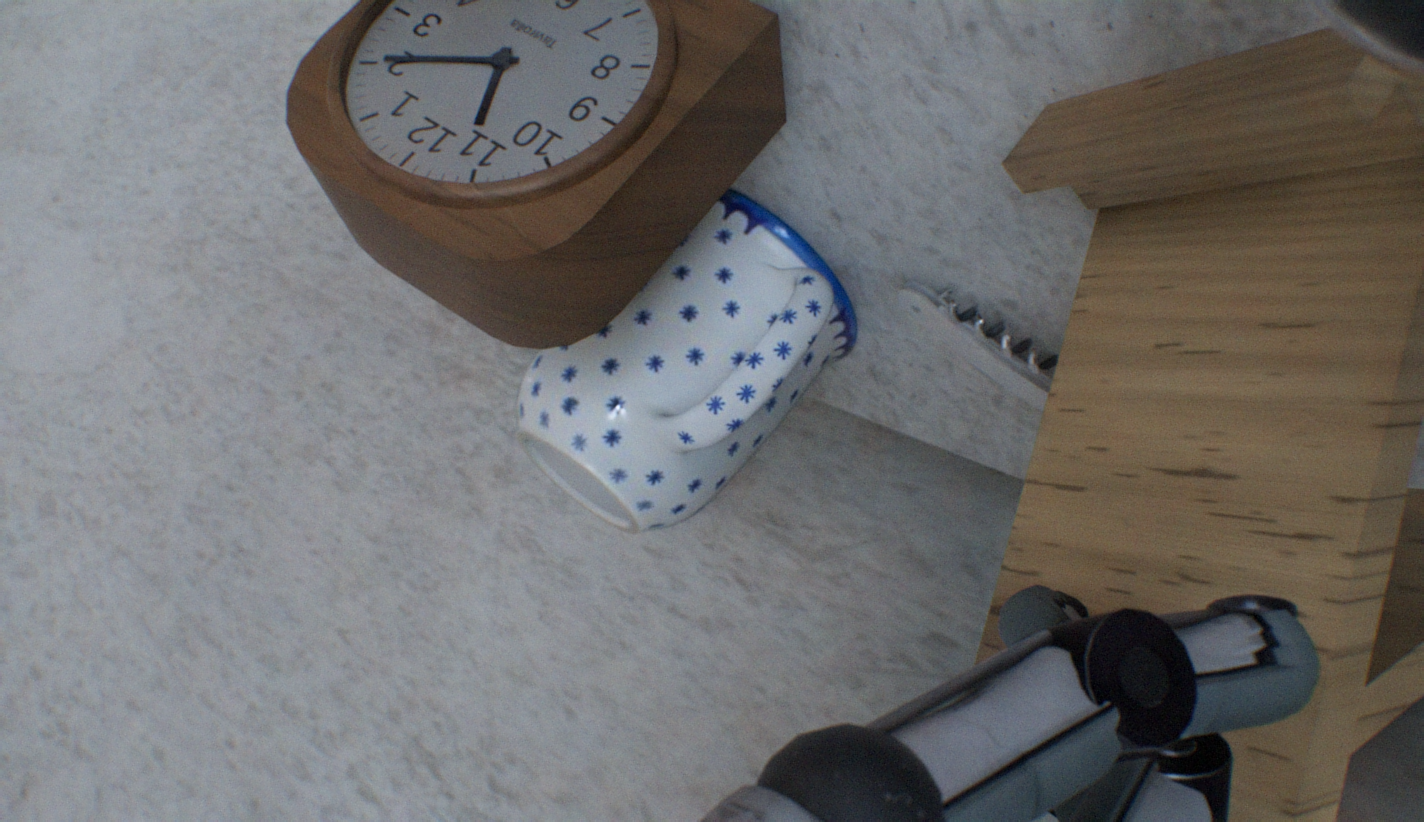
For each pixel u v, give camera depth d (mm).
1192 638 155
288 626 733
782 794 127
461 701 647
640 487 378
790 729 564
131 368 984
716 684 594
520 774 605
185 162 1181
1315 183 232
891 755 128
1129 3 236
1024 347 351
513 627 665
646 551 662
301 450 833
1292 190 236
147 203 1158
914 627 571
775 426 409
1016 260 327
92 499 893
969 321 367
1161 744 142
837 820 123
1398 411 206
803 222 383
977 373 389
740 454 396
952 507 604
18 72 1524
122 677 761
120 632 789
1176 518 234
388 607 710
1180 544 231
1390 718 225
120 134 1283
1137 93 245
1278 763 201
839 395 472
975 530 591
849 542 615
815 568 613
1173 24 233
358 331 894
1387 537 206
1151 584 234
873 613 584
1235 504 224
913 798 126
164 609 786
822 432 666
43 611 833
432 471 768
